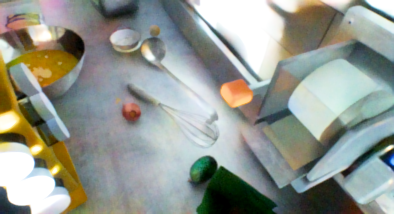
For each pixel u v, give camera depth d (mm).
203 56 701
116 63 687
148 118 560
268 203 383
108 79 641
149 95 572
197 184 460
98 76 647
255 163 496
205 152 507
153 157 493
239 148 518
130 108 526
